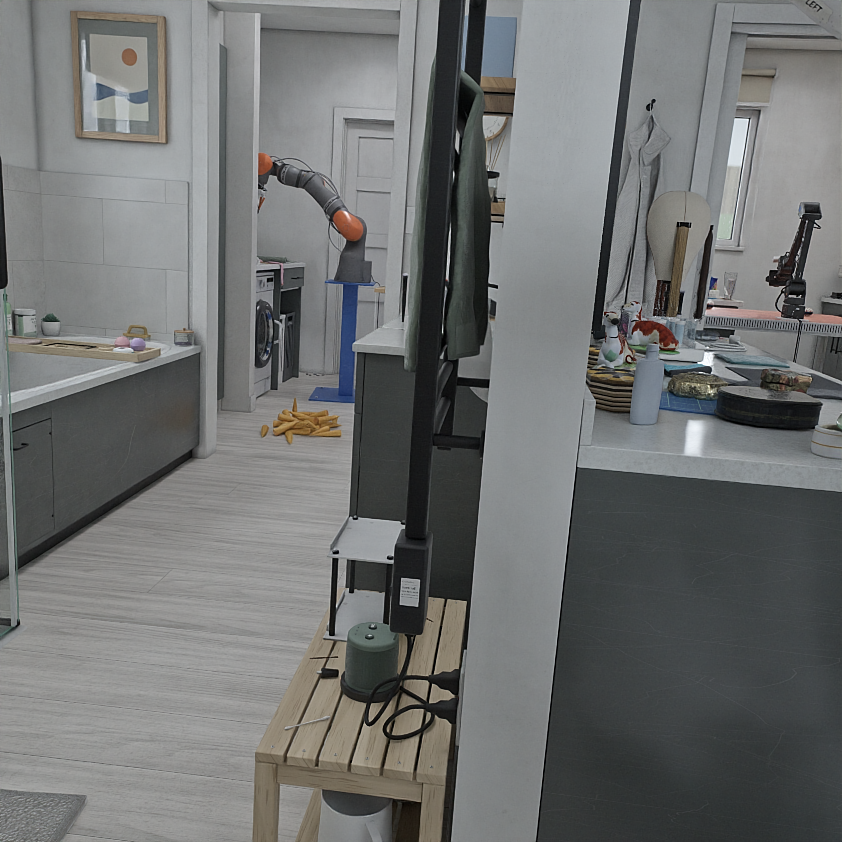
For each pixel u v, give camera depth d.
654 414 1.178
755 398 1.207
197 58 3.528
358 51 6.035
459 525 1.958
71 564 2.618
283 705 1.286
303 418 4.665
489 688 1.108
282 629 2.277
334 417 4.699
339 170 6.212
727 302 4.917
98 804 1.557
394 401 1.912
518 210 0.974
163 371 3.409
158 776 1.644
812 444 1.065
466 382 1.562
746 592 1.040
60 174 3.704
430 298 1.032
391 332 2.163
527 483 1.042
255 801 1.185
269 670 2.060
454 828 1.158
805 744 1.074
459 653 1.485
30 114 3.623
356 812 1.351
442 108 0.983
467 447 1.075
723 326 4.113
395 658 1.323
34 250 3.717
